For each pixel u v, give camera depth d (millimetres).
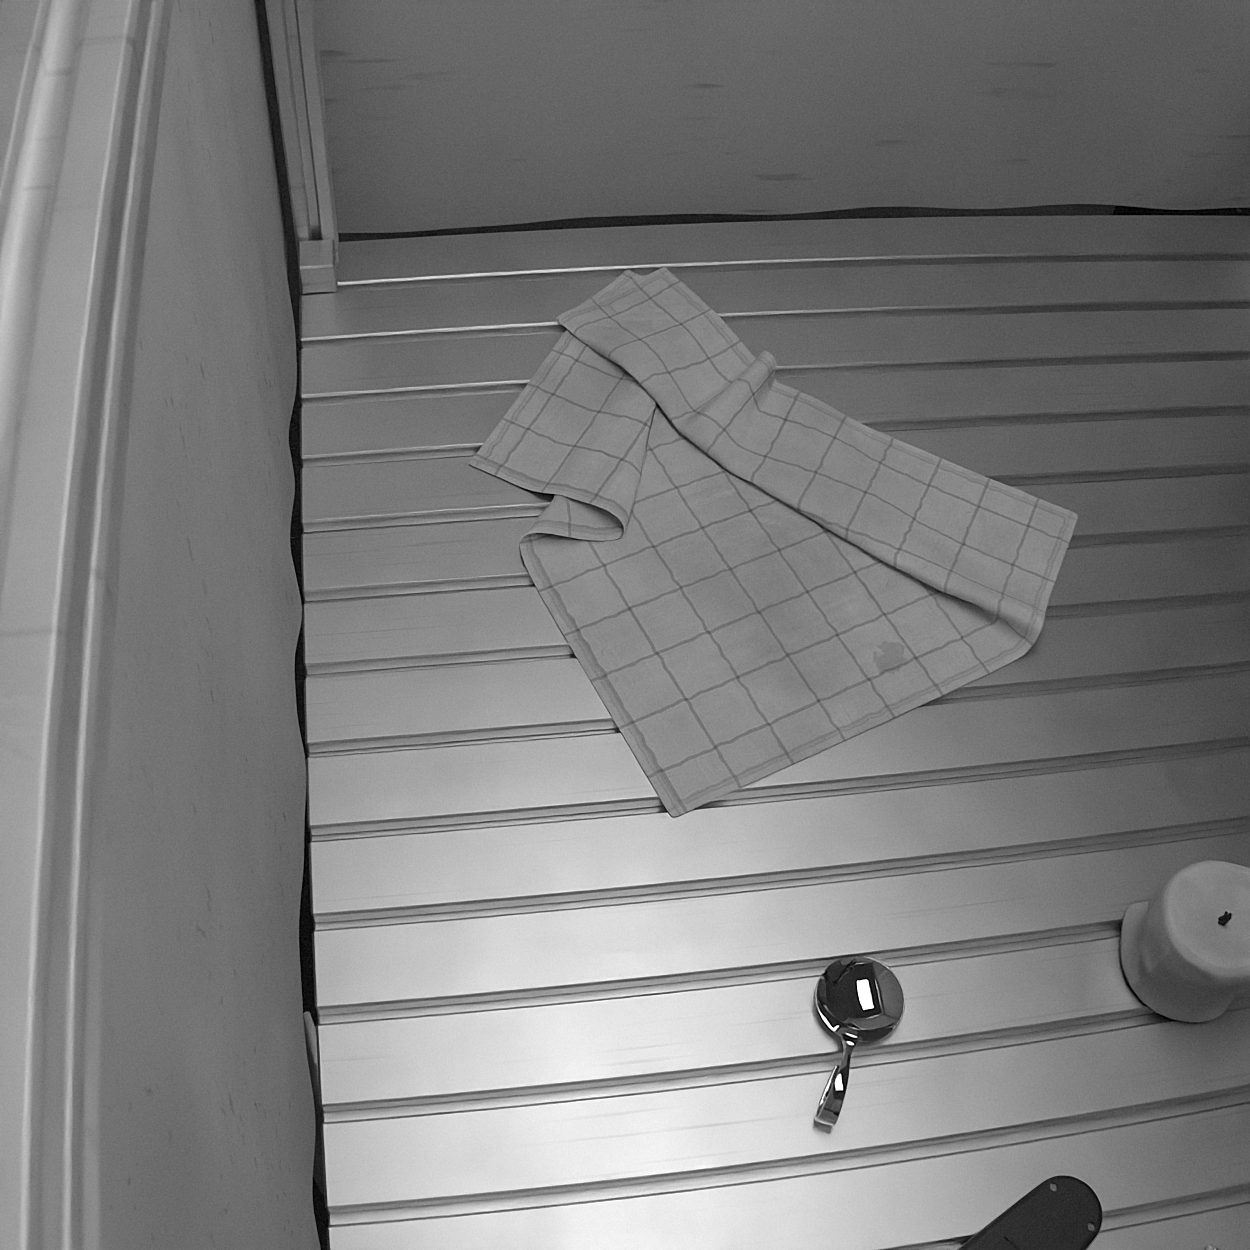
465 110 1048
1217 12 1039
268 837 723
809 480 1010
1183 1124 789
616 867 860
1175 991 800
